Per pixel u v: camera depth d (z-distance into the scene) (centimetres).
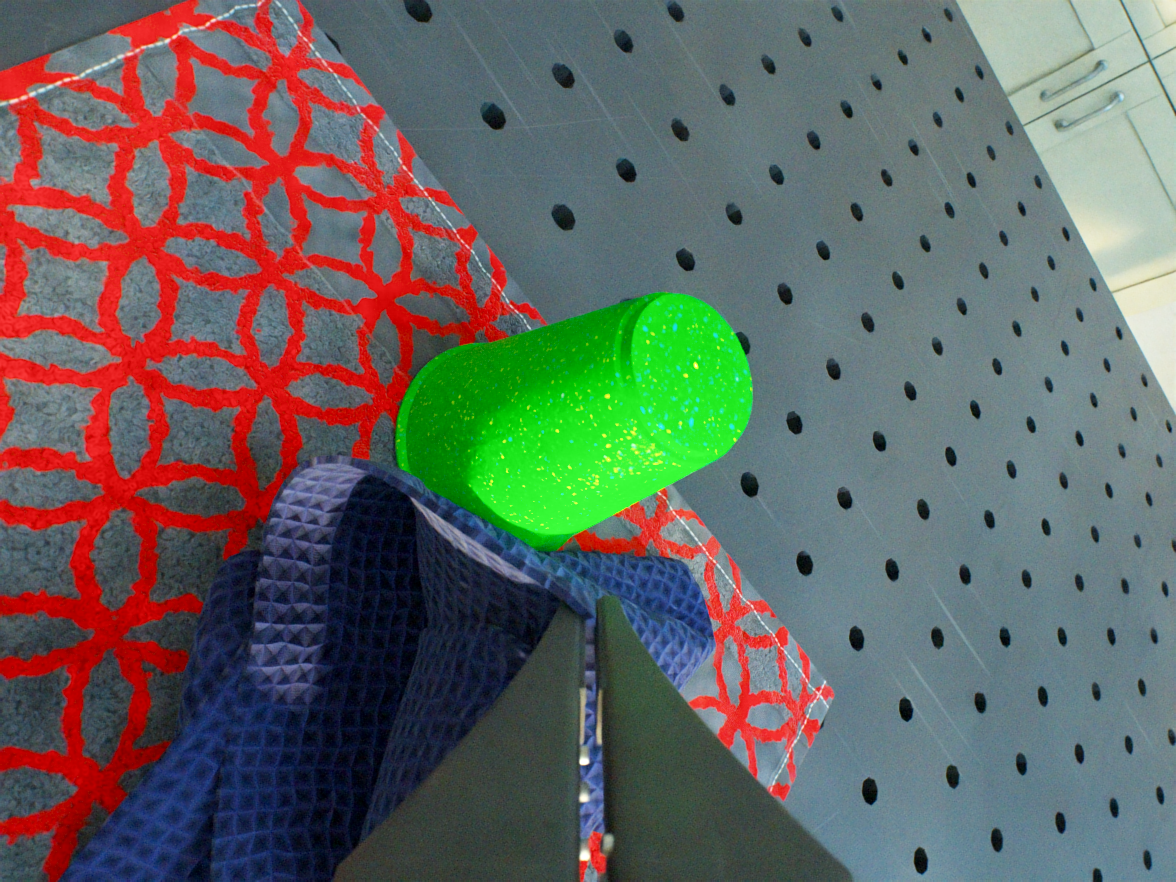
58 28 25.9
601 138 39.2
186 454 25.1
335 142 30.3
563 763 14.2
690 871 12.4
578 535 33.1
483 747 14.5
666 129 42.1
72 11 26.3
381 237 30.6
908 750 43.1
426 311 31.1
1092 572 59.6
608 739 14.9
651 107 41.8
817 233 48.1
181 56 27.6
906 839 41.6
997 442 55.4
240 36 29.0
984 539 51.9
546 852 12.6
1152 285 165.1
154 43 27.2
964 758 45.9
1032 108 157.4
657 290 39.3
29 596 22.1
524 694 15.7
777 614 39.5
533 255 35.3
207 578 24.8
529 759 14.3
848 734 40.7
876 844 40.2
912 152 57.8
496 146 35.3
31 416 23.0
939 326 54.1
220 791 21.9
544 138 37.0
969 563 50.3
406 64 33.4
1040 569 55.2
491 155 35.0
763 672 37.5
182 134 27.1
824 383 45.5
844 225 49.9
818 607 41.3
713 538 37.4
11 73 24.5
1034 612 53.6
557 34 38.9
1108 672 57.8
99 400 24.0
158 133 26.6
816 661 40.4
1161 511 69.3
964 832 44.5
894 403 49.1
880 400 48.3
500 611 21.2
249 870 21.6
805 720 38.5
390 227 30.9
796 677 38.7
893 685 43.5
